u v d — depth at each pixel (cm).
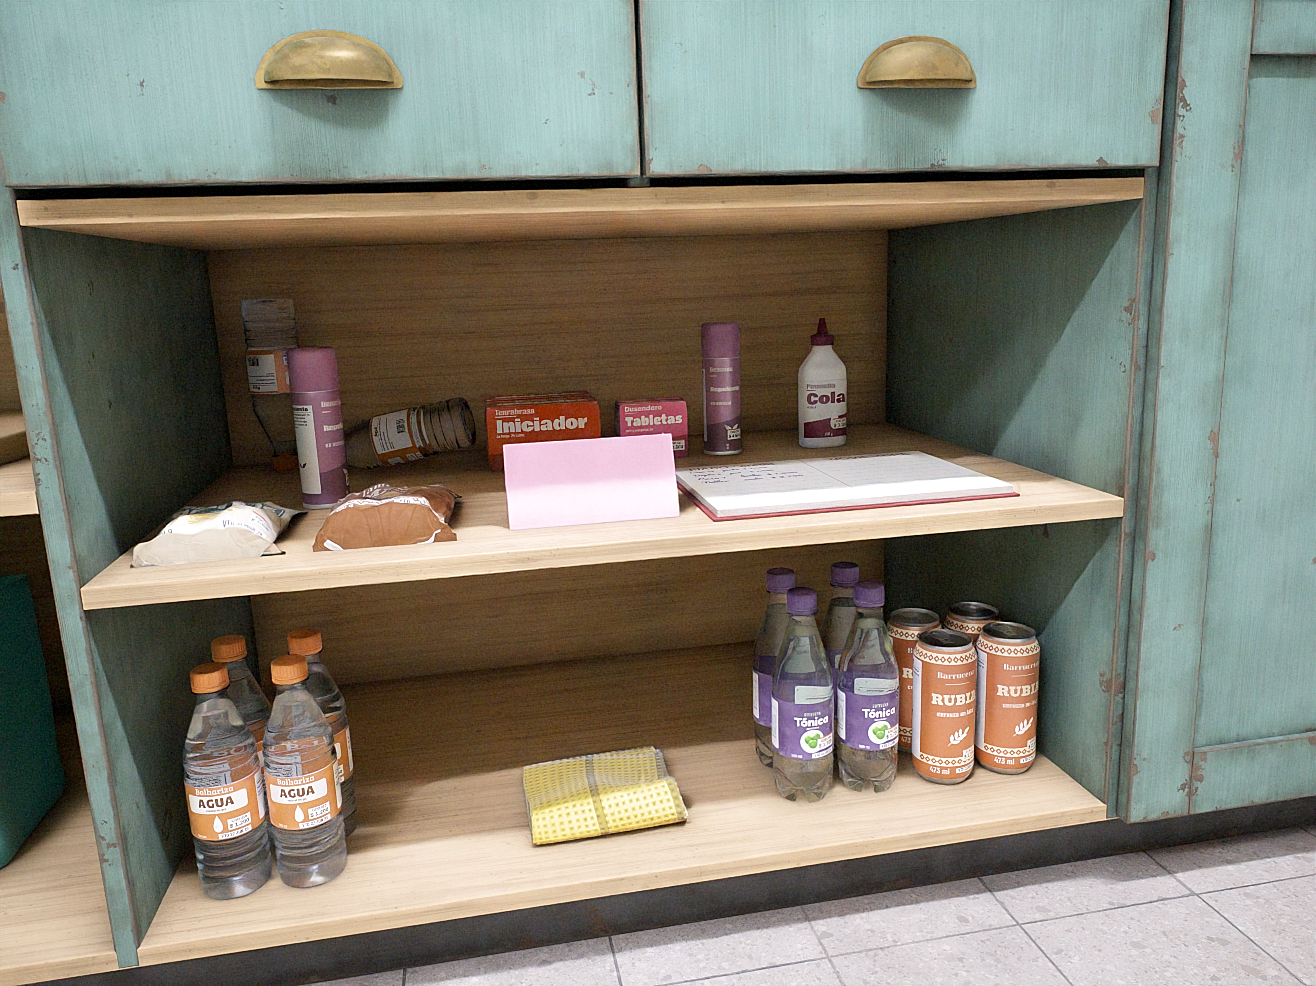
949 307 125.4
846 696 103.3
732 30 77.0
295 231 91.6
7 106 68.6
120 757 83.5
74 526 77.6
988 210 99.6
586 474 92.8
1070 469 102.6
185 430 109.8
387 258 129.2
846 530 89.4
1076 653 104.0
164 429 102.3
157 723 93.3
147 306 99.8
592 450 93.2
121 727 84.2
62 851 99.6
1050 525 106.9
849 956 94.5
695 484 102.6
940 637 106.4
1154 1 83.2
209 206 74.1
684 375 139.9
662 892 98.8
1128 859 108.2
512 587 141.2
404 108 73.6
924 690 104.6
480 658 142.3
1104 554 98.1
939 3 79.7
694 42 76.6
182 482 107.2
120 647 85.4
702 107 77.7
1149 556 93.9
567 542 86.0
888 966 93.0
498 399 126.3
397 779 111.7
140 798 87.4
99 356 85.7
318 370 100.1
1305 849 108.8
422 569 82.6
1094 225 95.7
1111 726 99.3
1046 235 103.6
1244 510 95.9
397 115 73.6
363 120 73.2
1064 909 100.2
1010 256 110.7
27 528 127.2
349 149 73.4
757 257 138.6
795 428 144.0
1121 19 82.9
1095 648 100.7
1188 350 90.3
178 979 90.8
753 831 98.6
